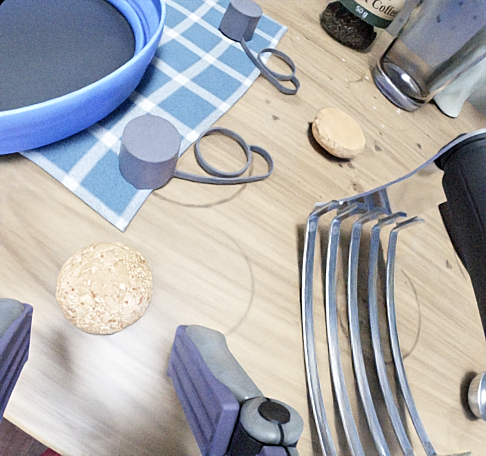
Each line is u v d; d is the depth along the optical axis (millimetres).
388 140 250
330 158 212
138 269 123
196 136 174
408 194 134
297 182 192
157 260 141
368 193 136
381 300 180
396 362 163
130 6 183
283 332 150
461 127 328
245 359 138
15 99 137
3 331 53
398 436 135
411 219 166
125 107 166
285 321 153
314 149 210
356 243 173
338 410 144
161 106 174
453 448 158
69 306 109
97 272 114
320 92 241
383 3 242
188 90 187
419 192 131
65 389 107
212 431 54
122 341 122
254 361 139
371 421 137
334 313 161
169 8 217
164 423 116
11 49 145
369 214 160
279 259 165
